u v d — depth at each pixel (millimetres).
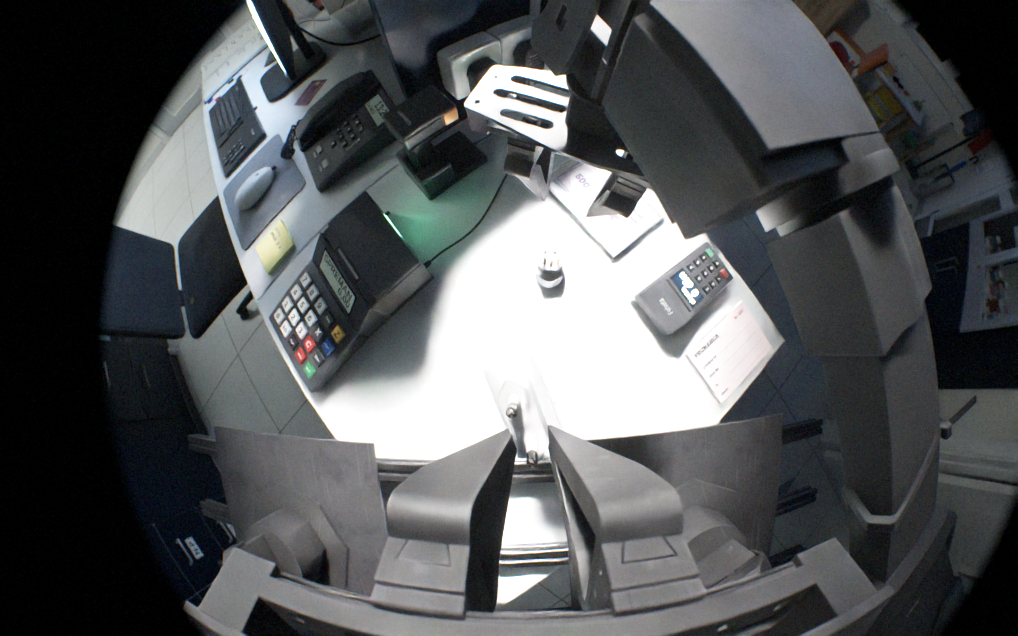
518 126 157
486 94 155
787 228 70
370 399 443
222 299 648
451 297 473
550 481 440
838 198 51
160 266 505
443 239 478
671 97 51
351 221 380
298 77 442
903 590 57
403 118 327
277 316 391
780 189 51
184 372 946
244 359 1031
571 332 492
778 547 1294
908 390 59
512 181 500
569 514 102
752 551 333
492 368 141
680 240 530
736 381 513
